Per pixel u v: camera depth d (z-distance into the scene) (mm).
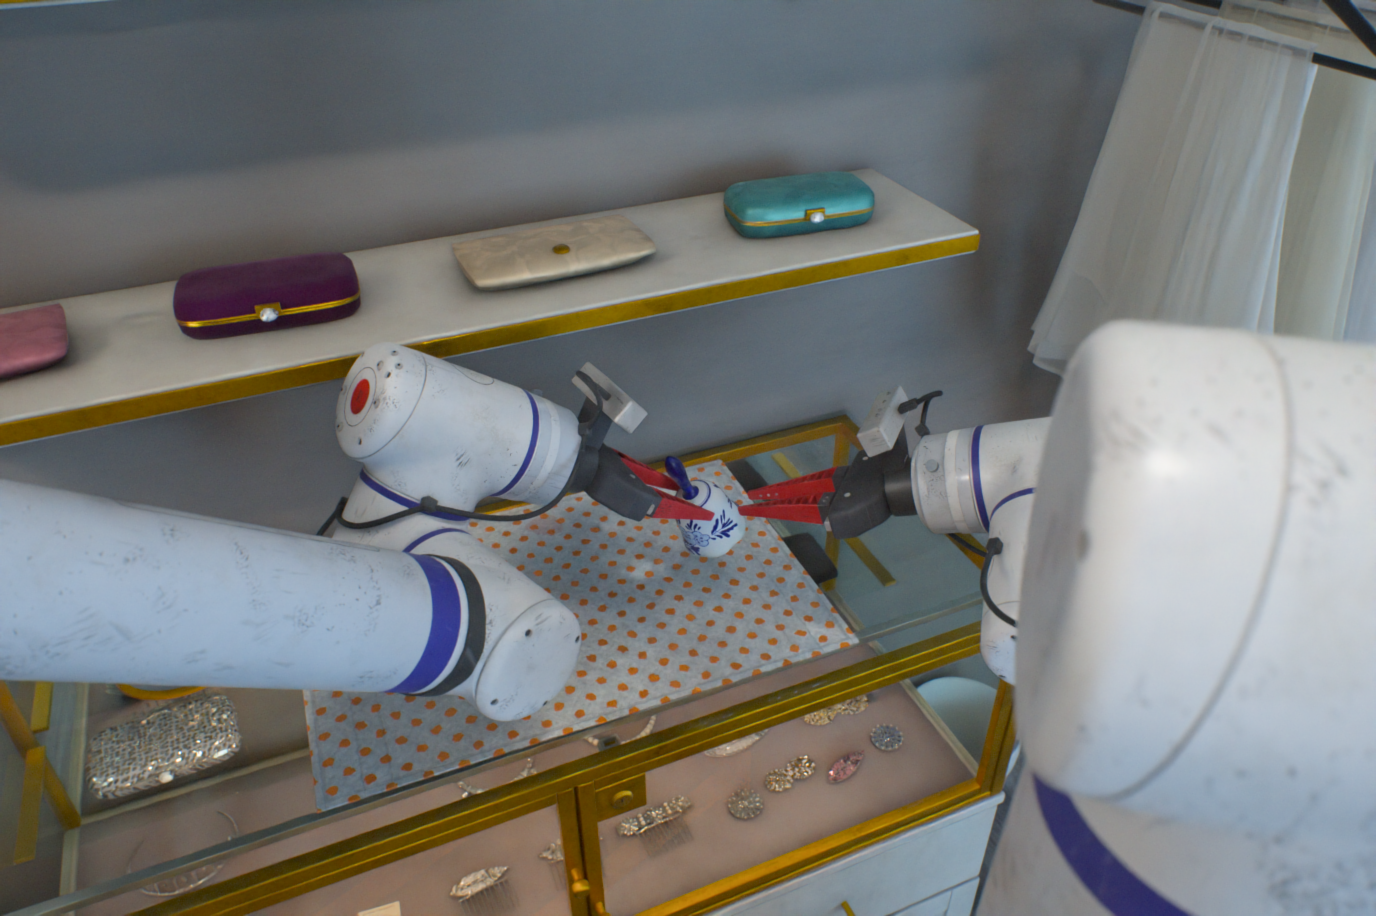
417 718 1070
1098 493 237
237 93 1012
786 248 1138
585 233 1100
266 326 969
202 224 1063
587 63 1136
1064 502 273
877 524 952
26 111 950
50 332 926
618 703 1085
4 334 917
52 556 486
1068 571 250
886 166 1370
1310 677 220
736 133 1255
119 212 1026
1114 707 235
